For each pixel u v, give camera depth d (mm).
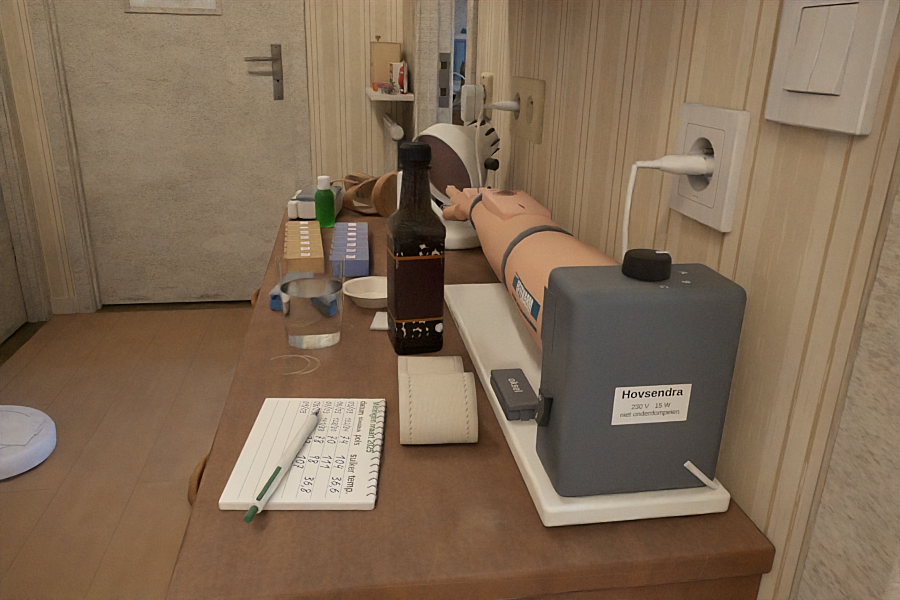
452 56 2255
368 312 814
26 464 1831
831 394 389
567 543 438
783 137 424
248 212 2970
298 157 2854
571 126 808
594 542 439
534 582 417
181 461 1909
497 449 540
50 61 2595
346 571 410
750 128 458
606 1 693
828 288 389
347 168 2912
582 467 436
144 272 2989
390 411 592
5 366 2441
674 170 493
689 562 431
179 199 2907
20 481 1806
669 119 569
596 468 438
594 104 734
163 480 1824
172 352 2583
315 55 2741
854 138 366
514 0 1046
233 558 418
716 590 454
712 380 429
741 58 466
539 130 922
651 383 423
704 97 514
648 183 612
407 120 2697
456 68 3217
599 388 418
